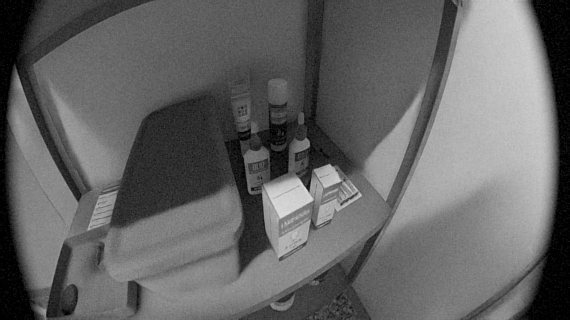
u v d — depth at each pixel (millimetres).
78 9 170
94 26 254
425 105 266
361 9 364
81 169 367
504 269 143
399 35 296
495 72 144
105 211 351
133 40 327
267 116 622
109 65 317
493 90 153
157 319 220
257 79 543
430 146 288
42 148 258
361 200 409
